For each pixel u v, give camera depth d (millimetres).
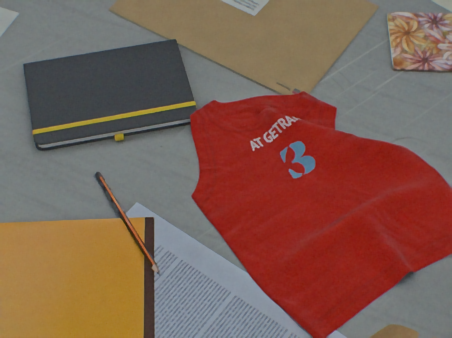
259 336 888
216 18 1177
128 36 1158
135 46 1126
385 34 1169
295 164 1026
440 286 929
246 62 1127
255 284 926
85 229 959
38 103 1062
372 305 913
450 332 895
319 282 926
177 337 886
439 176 1017
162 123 1048
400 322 902
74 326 886
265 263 939
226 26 1168
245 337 888
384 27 1177
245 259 944
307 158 1030
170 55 1117
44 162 1024
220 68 1124
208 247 955
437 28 1170
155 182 1009
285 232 966
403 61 1131
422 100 1095
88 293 910
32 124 1041
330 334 891
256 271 933
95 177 1012
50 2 1197
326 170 1018
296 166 1024
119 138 1037
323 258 940
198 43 1148
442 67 1125
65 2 1198
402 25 1172
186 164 1026
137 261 935
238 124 1063
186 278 929
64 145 1037
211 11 1186
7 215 977
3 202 988
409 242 960
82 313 895
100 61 1108
